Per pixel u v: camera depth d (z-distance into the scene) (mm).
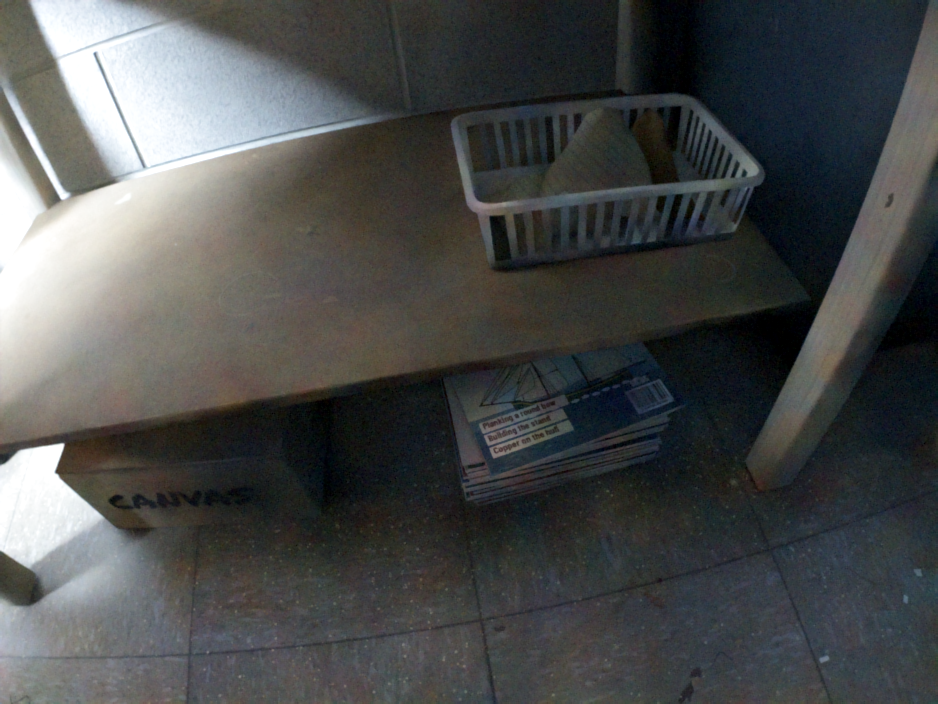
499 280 519
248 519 605
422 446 666
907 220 314
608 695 469
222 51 684
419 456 657
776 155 608
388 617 536
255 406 457
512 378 606
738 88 651
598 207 476
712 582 527
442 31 722
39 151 716
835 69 468
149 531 612
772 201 639
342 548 588
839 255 534
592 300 492
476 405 587
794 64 529
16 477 672
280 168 696
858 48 428
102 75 665
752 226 545
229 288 548
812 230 572
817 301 588
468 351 466
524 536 582
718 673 468
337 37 704
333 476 648
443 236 568
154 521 600
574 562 558
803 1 481
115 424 447
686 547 555
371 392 724
